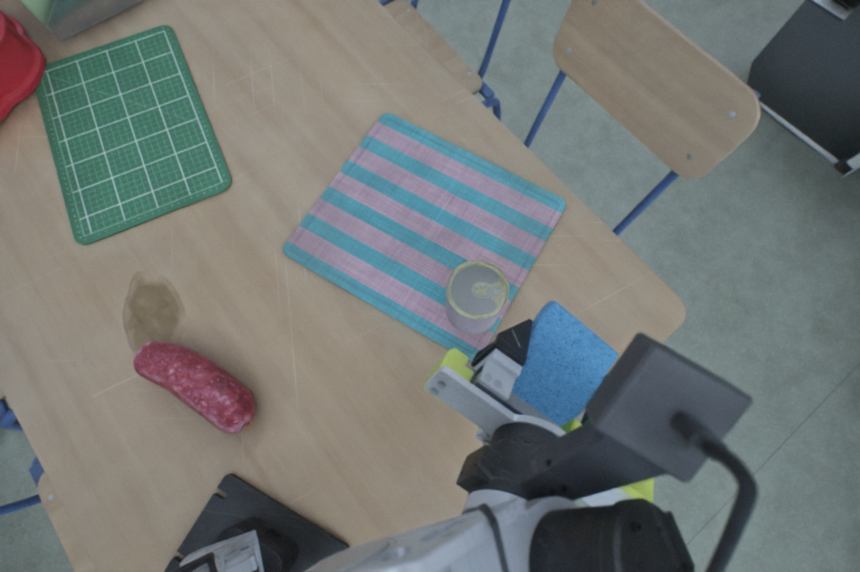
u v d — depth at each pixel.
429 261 0.632
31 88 0.716
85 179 0.673
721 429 0.164
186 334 0.606
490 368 0.292
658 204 1.505
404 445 0.563
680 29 1.724
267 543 0.480
